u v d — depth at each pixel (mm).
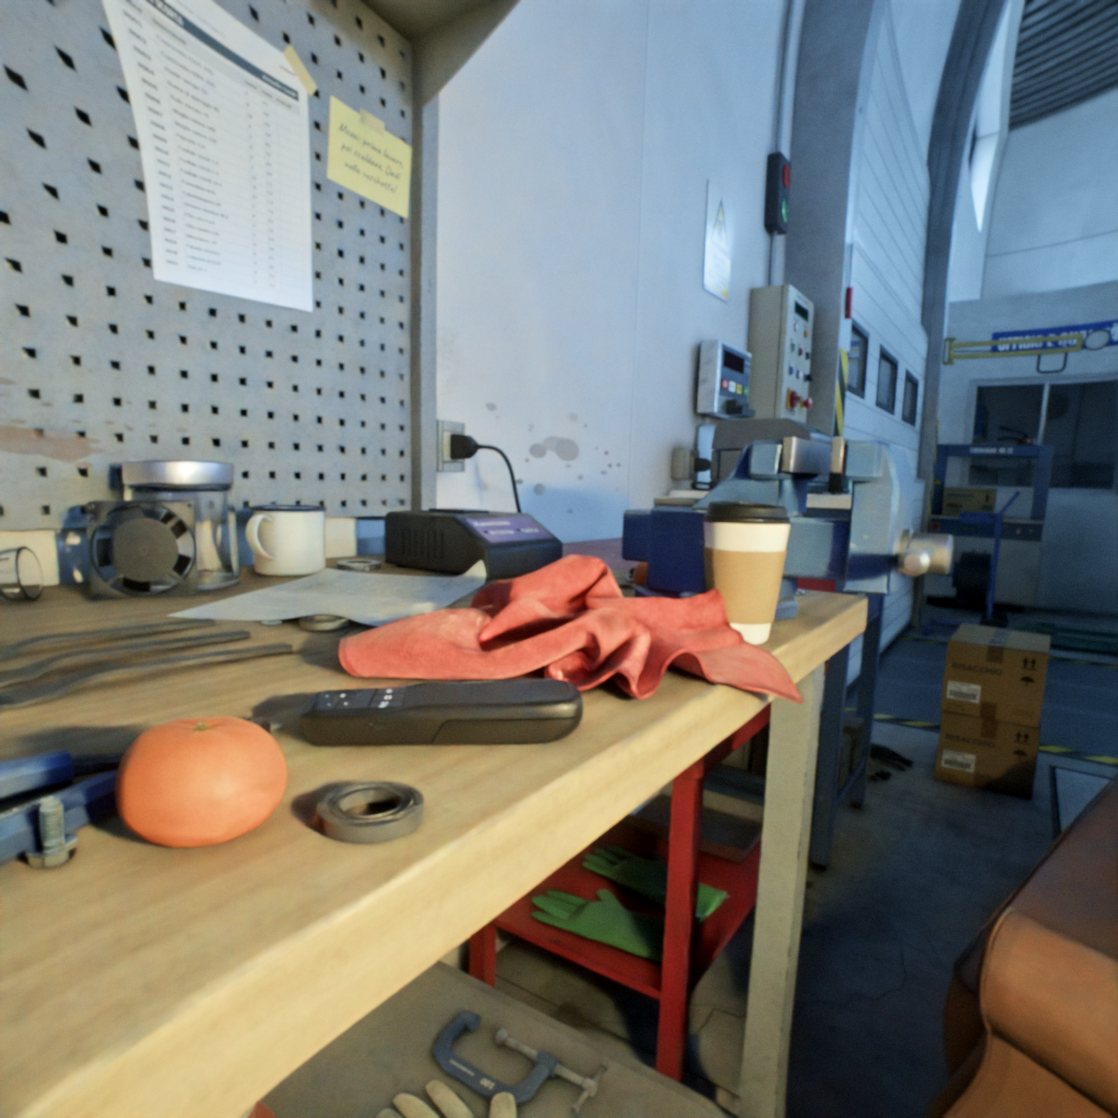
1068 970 612
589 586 575
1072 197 8630
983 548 5967
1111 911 869
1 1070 155
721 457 1893
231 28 827
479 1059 992
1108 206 8491
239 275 857
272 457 925
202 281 820
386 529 948
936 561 584
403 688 354
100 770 282
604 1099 933
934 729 3024
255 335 886
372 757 314
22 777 263
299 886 215
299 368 944
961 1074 702
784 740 815
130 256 755
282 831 248
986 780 2410
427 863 233
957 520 6056
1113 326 5816
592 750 329
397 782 274
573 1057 1001
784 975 845
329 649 503
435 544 892
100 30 736
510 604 510
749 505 577
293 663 464
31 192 690
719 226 2087
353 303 1004
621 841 1585
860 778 2240
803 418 2557
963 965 786
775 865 837
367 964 214
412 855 235
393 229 1049
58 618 579
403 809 254
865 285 3235
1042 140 8748
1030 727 2323
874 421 3684
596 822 326
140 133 755
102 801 248
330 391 989
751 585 537
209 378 843
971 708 2416
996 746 2383
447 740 327
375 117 998
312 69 910
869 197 3397
